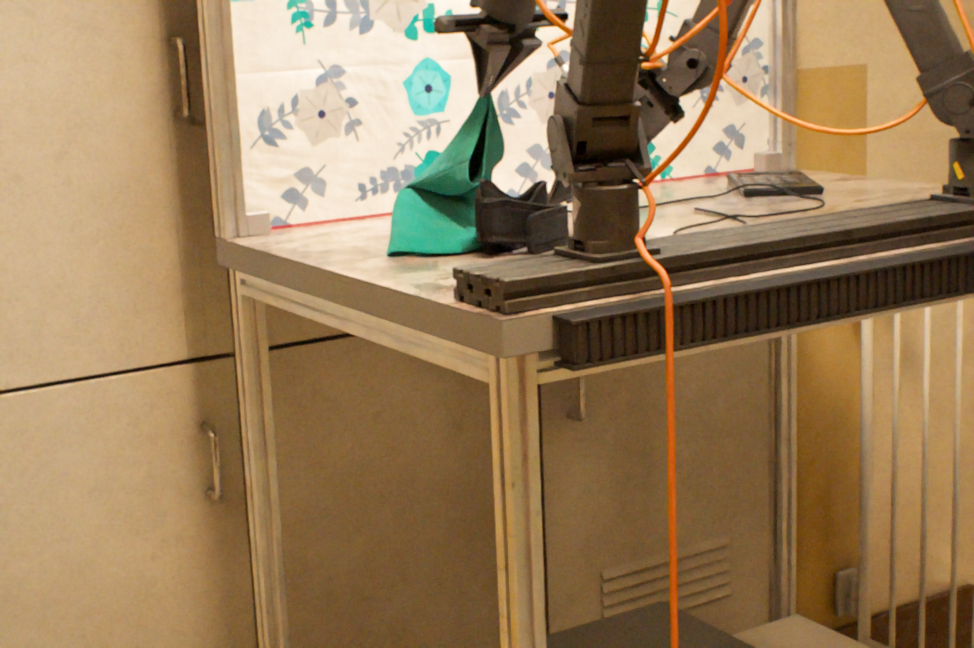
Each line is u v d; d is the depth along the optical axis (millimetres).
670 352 1288
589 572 2347
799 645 2235
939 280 1495
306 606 2091
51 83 1797
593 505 2330
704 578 2477
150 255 1895
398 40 1880
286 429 2033
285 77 1809
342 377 2065
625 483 2357
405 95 1897
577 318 1269
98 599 1929
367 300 1471
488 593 2251
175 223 1906
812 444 2556
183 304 1928
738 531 2500
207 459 1979
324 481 2076
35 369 1841
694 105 2140
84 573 1914
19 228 1804
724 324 1356
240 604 2037
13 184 1792
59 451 1872
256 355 1809
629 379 2329
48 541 1883
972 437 2771
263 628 1874
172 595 1983
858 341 2576
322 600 2103
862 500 2566
